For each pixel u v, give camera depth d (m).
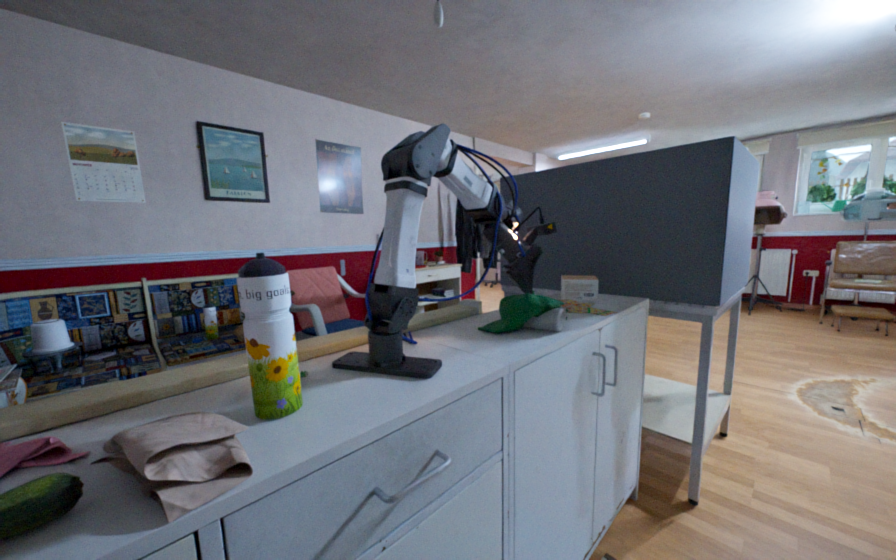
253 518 0.345
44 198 1.866
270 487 0.353
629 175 1.319
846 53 2.399
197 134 2.308
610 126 3.902
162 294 2.108
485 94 2.923
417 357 0.659
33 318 1.749
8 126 1.763
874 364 2.577
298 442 0.410
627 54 2.330
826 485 1.387
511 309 0.864
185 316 2.173
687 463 1.540
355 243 3.197
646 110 3.419
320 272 2.574
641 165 1.286
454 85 2.733
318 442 0.409
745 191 1.341
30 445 0.389
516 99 3.050
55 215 1.898
